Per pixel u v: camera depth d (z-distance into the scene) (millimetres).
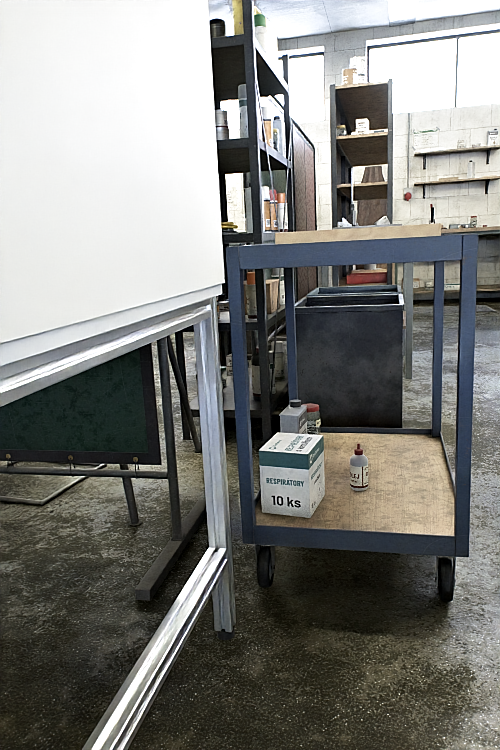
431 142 7517
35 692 1238
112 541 1845
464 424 1326
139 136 840
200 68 1084
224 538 1307
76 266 682
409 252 1272
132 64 819
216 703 1181
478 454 2403
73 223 676
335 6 6610
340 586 1547
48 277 629
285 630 1386
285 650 1320
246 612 1459
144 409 1709
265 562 1517
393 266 6493
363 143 4590
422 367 3989
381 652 1299
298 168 5411
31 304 601
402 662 1267
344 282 4777
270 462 1559
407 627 1376
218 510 1295
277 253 1329
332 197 4408
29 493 2245
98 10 731
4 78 562
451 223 7673
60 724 1152
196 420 3055
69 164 668
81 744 1104
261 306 2554
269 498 1583
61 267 652
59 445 1793
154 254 890
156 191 897
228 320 2674
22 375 629
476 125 7378
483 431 2672
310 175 6315
